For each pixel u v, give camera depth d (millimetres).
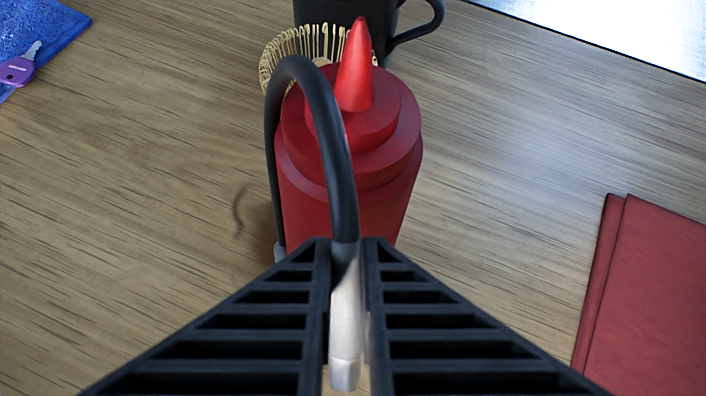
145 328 308
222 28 427
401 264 111
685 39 453
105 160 361
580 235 355
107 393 76
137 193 350
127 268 325
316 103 117
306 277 109
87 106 382
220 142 374
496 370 80
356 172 169
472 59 428
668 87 426
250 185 358
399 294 102
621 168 384
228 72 405
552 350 316
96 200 346
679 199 374
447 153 381
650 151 394
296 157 175
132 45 413
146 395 74
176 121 380
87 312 310
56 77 393
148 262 327
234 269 329
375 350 84
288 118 177
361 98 164
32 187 348
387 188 183
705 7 476
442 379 80
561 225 358
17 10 418
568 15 458
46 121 373
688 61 440
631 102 416
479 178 372
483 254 344
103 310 311
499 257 344
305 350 83
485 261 342
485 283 334
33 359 295
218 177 360
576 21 455
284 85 165
